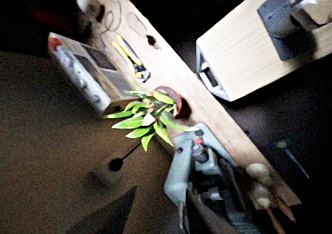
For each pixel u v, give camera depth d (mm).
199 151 233
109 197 228
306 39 246
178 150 313
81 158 235
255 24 273
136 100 403
